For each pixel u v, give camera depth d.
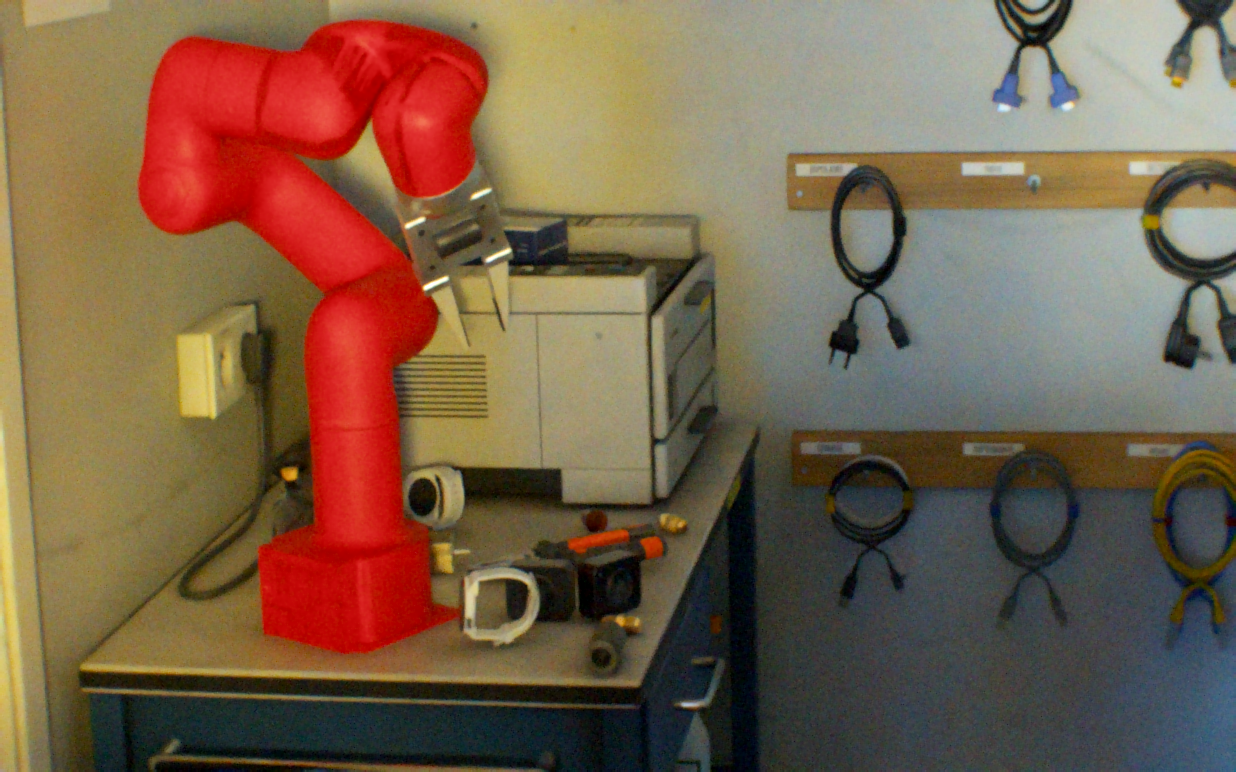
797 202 3.064
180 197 2.300
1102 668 3.131
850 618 3.173
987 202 3.026
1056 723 3.154
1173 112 2.990
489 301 2.676
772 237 3.100
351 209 2.409
